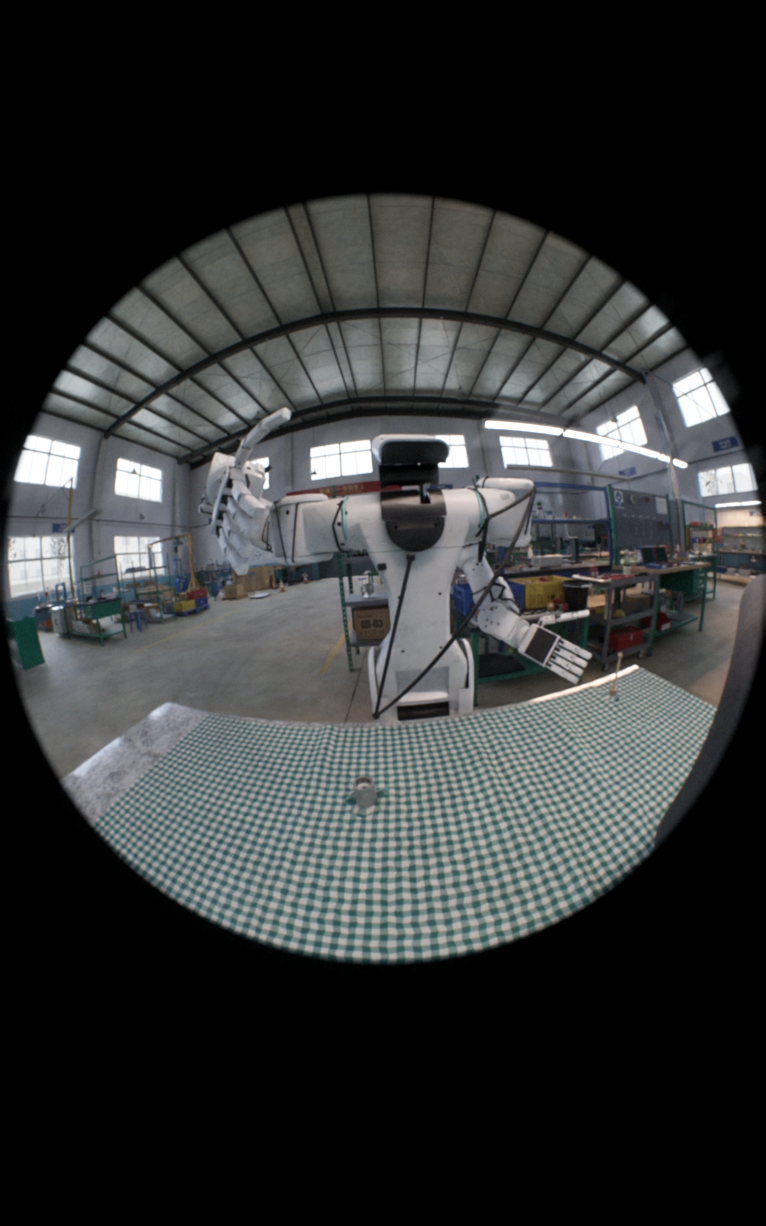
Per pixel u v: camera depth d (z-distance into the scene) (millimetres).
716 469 3385
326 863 177
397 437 404
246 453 274
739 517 2739
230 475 279
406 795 293
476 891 124
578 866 104
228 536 241
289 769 348
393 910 114
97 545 6799
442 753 377
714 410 2470
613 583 1526
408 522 435
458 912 102
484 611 644
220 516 327
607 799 178
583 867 100
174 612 5721
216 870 129
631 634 1621
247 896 107
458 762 349
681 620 1698
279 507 505
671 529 2039
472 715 475
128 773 229
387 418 12992
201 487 13849
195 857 136
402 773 340
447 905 113
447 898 123
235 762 346
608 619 1557
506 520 465
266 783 308
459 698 502
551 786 246
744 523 2490
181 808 209
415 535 436
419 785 311
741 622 57
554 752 312
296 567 13675
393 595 468
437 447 407
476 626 1592
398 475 451
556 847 144
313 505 469
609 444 2721
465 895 122
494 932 66
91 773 175
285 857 176
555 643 509
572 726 356
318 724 490
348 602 2437
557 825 174
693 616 1675
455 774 323
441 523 431
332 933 81
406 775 335
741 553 2188
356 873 165
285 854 181
